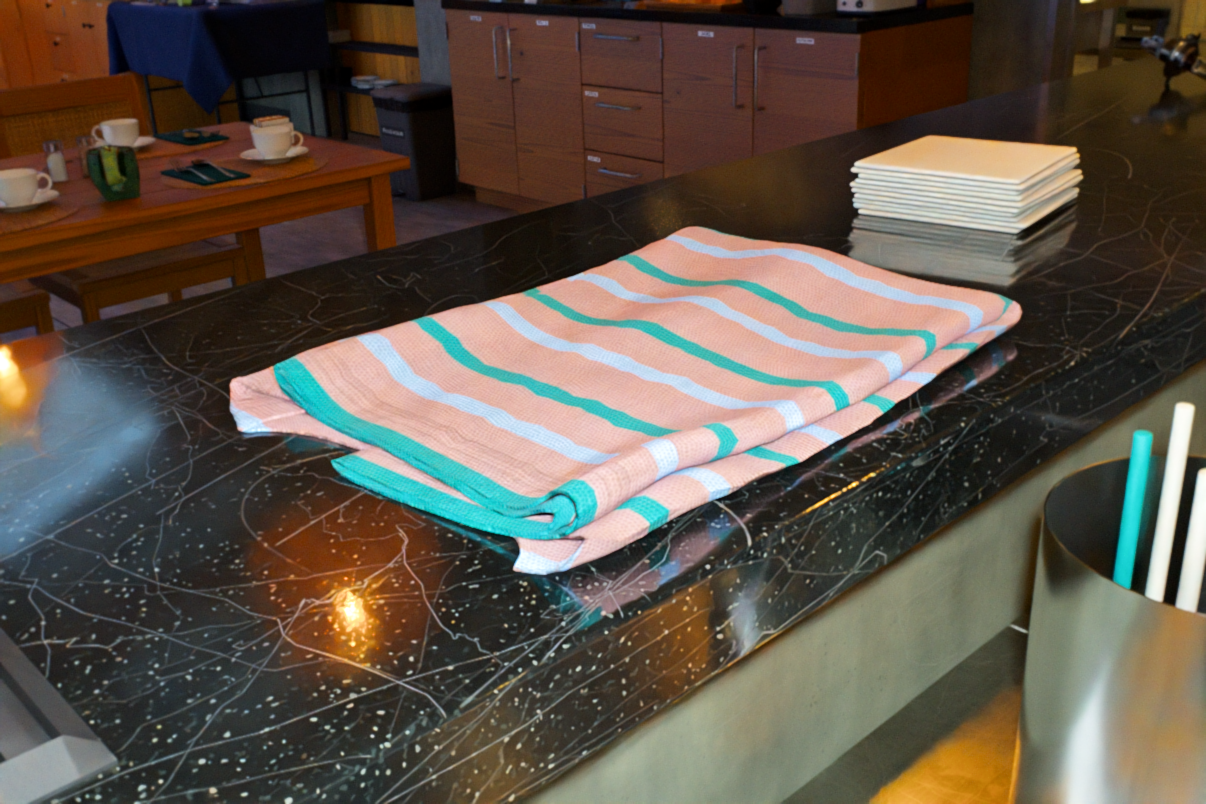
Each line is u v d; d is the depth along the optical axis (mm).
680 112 4361
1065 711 418
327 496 396
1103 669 397
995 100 1064
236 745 280
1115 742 401
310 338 542
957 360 472
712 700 483
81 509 394
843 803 539
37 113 3222
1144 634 381
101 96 3320
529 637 316
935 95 4086
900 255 630
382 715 288
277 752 277
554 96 4836
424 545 364
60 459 431
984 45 4126
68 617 334
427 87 5524
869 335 486
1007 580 650
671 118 4402
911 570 571
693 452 374
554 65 4783
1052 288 570
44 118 3235
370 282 620
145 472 418
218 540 371
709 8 4178
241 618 330
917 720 591
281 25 6644
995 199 661
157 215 2366
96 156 2360
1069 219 684
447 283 613
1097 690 401
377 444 417
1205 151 837
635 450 366
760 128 4112
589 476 350
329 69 7130
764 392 439
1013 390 457
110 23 7135
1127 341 512
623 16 4403
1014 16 4019
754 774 520
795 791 549
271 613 332
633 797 463
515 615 326
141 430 453
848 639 547
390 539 368
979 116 994
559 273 622
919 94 4018
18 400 486
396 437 418
